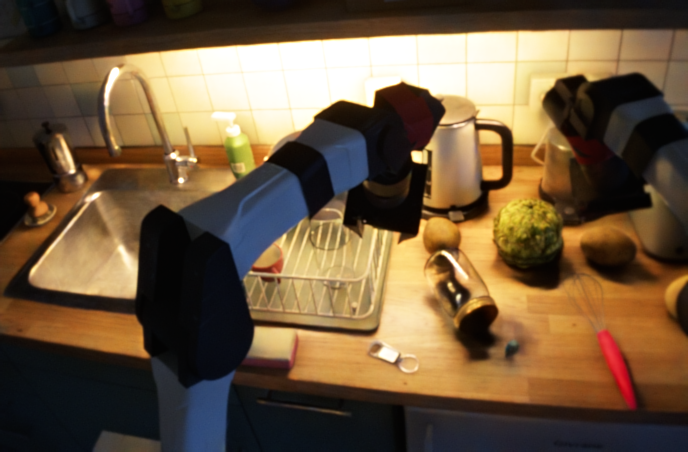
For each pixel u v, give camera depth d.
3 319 1.066
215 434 0.494
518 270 0.950
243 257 0.434
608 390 0.732
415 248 1.042
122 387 1.119
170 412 0.468
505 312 0.882
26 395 1.310
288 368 0.862
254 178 0.468
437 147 1.011
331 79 1.196
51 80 1.400
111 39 1.028
